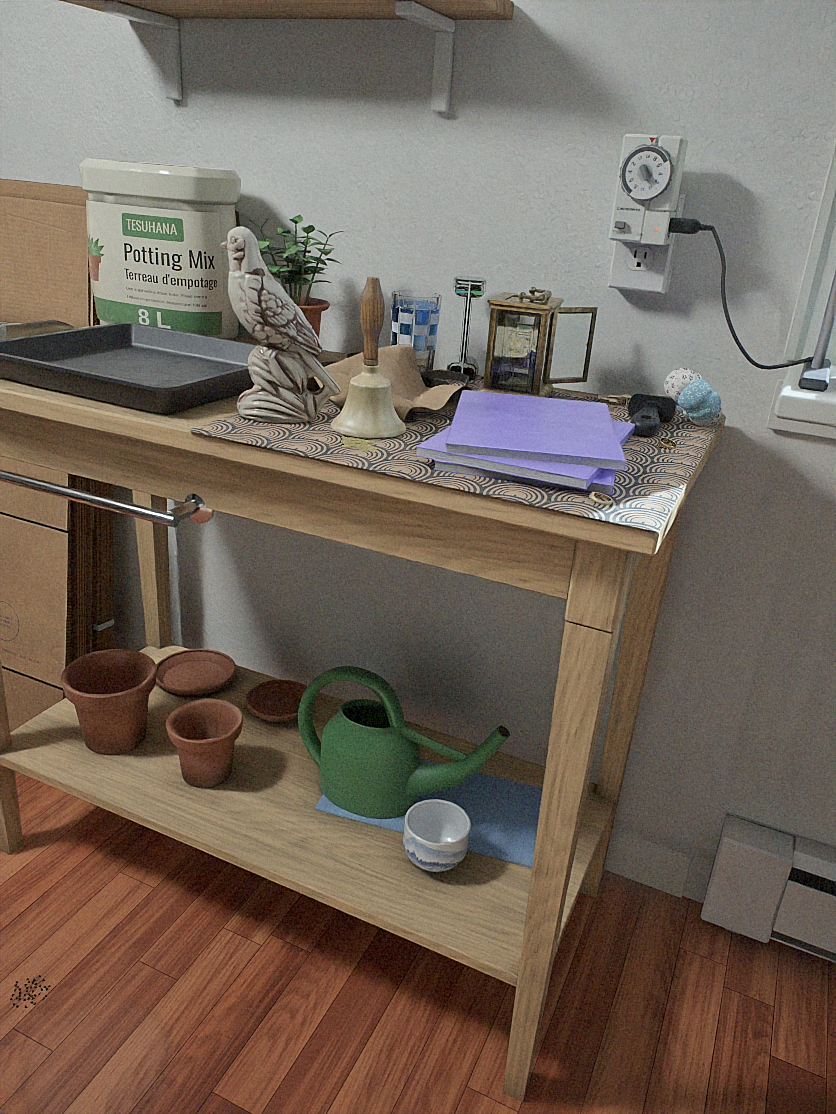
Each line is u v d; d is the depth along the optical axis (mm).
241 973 1228
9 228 1467
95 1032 1133
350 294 1302
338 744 1226
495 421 898
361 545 893
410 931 1069
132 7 1183
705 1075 1135
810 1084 1135
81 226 1405
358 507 878
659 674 1300
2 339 1144
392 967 1254
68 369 956
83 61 1360
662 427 1033
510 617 1376
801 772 1258
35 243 1453
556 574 809
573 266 1150
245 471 924
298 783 1307
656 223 1017
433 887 1135
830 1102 1115
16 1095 1053
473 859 1186
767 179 1022
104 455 1004
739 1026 1205
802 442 1104
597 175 1099
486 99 1125
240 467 925
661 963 1293
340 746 1224
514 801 1298
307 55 1205
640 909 1386
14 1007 1159
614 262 1093
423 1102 1077
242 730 1419
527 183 1138
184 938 1276
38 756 1325
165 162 1359
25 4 1369
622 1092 1106
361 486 830
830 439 1089
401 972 1247
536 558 812
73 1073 1082
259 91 1253
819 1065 1160
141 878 1376
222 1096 1067
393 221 1234
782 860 1246
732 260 1067
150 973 1219
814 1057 1171
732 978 1277
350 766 1219
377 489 823
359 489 834
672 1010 1221
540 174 1128
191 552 1623
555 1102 1088
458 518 833
